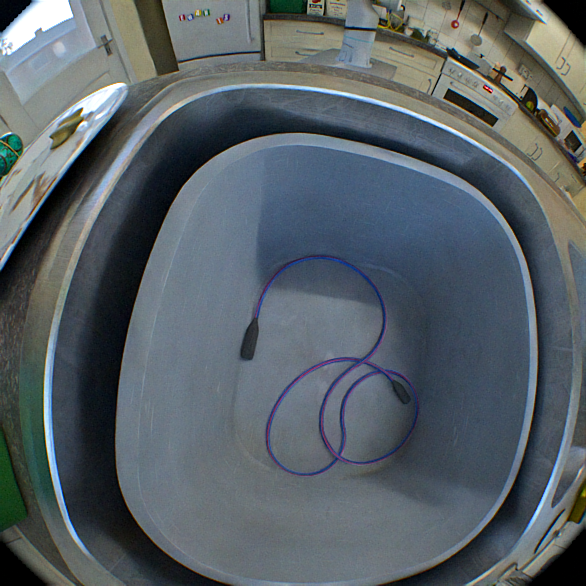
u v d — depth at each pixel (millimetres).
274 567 61
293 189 175
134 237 119
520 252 119
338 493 153
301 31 616
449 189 139
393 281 253
